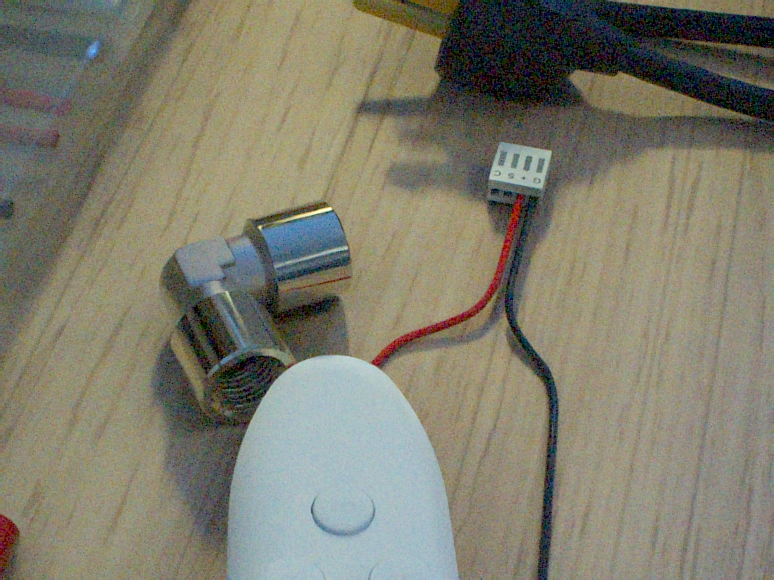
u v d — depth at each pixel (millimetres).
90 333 332
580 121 376
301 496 277
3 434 315
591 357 330
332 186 360
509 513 306
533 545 301
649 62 371
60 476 309
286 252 323
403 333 333
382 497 277
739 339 334
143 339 331
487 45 363
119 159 365
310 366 295
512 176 353
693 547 302
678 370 329
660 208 358
